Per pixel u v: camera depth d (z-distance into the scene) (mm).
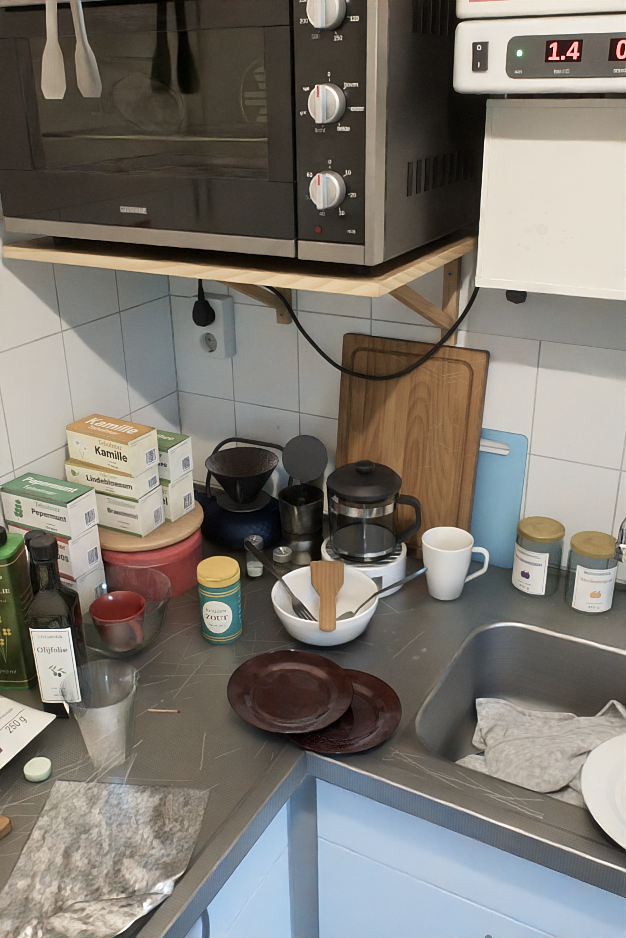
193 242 1129
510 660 1426
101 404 1613
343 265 1144
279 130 1015
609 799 1044
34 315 1429
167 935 905
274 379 1683
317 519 1551
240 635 1376
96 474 1460
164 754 1143
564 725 1323
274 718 1168
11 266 1369
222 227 1101
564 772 1210
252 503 1629
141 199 1145
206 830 1026
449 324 1432
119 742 1165
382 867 1202
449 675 1299
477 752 1360
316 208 1033
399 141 1021
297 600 1391
